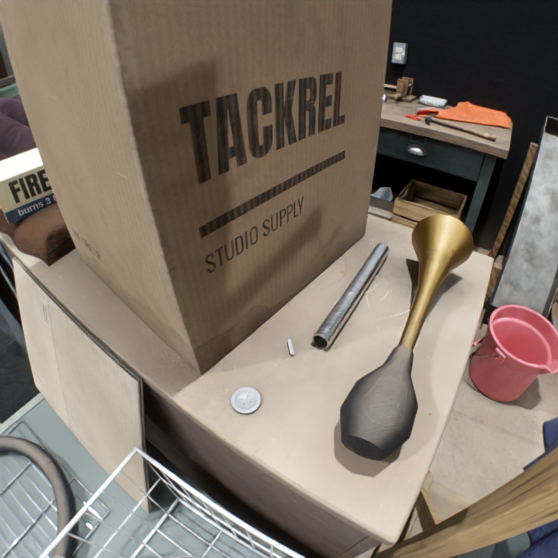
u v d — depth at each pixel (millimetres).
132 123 185
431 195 1911
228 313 342
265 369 359
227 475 446
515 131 1610
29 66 266
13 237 550
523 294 1438
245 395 332
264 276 365
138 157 199
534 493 241
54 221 518
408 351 317
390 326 403
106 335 392
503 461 1074
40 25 208
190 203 247
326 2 257
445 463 1098
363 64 342
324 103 321
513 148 1666
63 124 266
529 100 1478
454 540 376
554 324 1391
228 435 302
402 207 1756
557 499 221
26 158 528
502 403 1264
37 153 544
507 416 1216
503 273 1407
